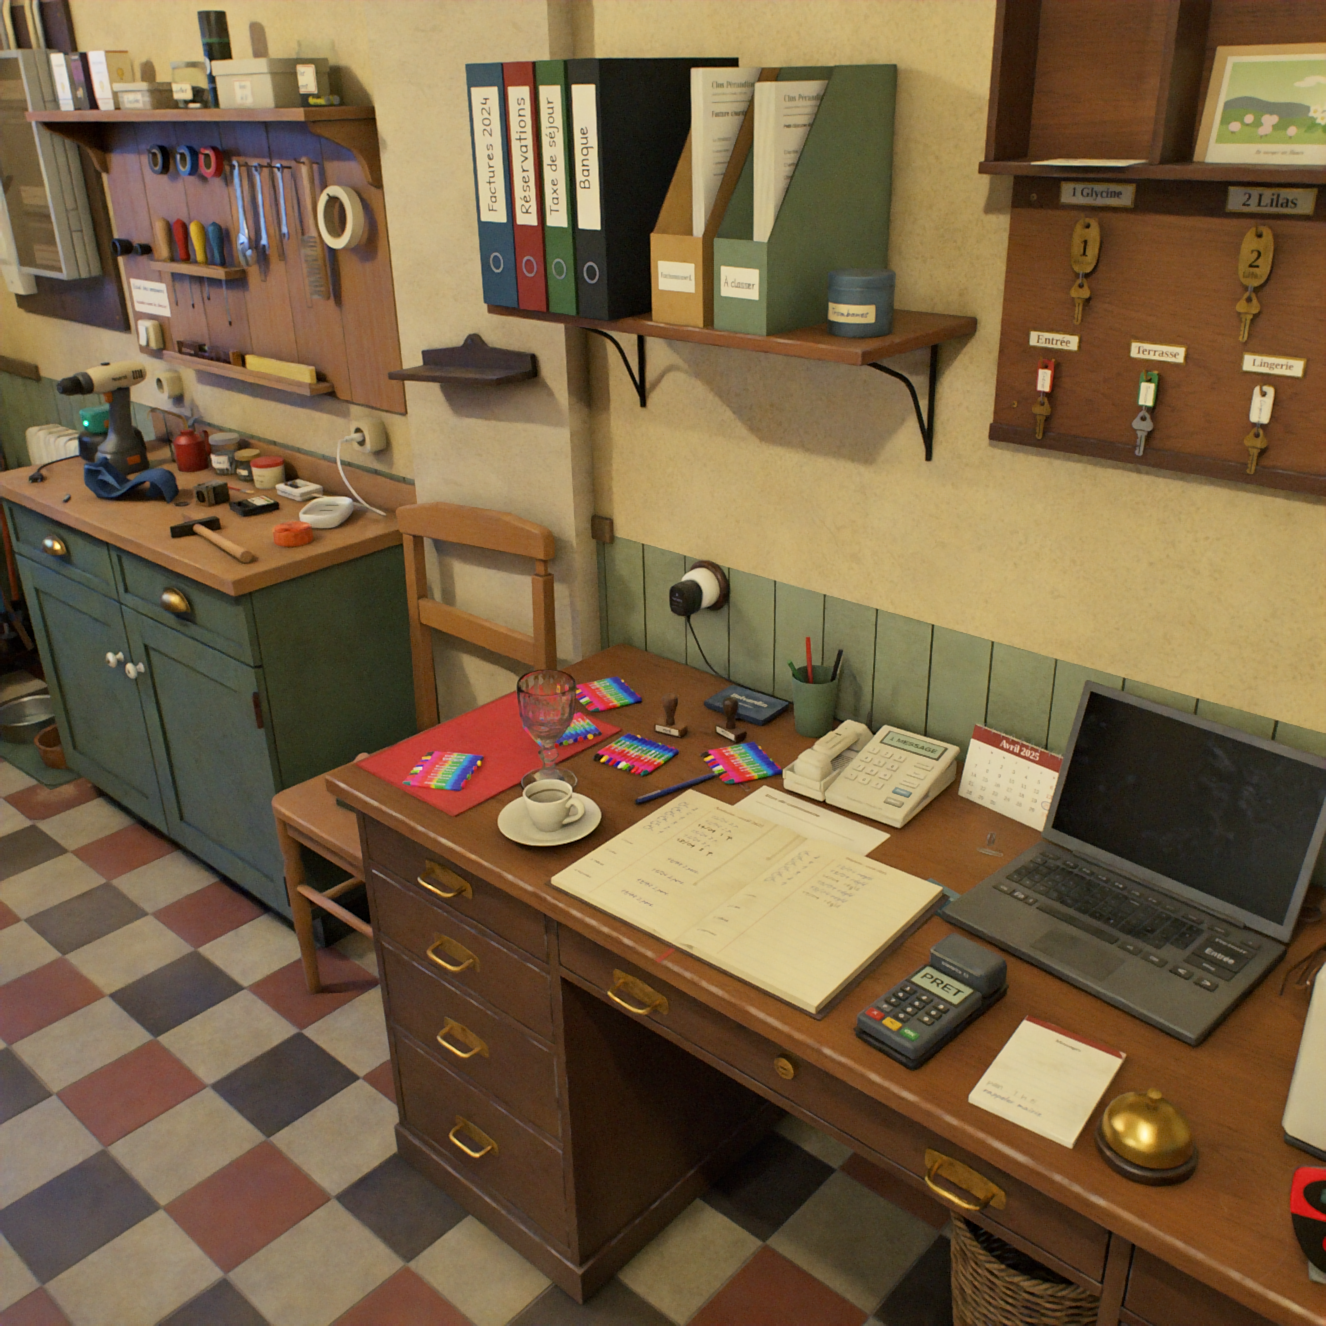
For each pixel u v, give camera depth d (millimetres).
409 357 2393
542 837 1708
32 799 3362
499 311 1859
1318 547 1455
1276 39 1306
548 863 1662
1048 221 1526
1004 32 1408
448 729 2008
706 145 1558
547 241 1716
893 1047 1305
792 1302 1925
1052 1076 1276
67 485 2905
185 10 2608
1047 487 1658
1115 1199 1145
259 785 2569
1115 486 1595
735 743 1951
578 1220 1873
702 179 1570
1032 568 1710
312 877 2655
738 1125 2160
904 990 1362
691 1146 2063
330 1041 2478
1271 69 1308
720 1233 2044
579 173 1631
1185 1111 1240
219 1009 2573
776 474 1955
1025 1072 1282
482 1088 1934
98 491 2783
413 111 2167
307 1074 2396
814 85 1510
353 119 2267
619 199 1640
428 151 2174
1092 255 1486
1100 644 1678
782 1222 2061
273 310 2717
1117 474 1588
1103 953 1437
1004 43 1414
